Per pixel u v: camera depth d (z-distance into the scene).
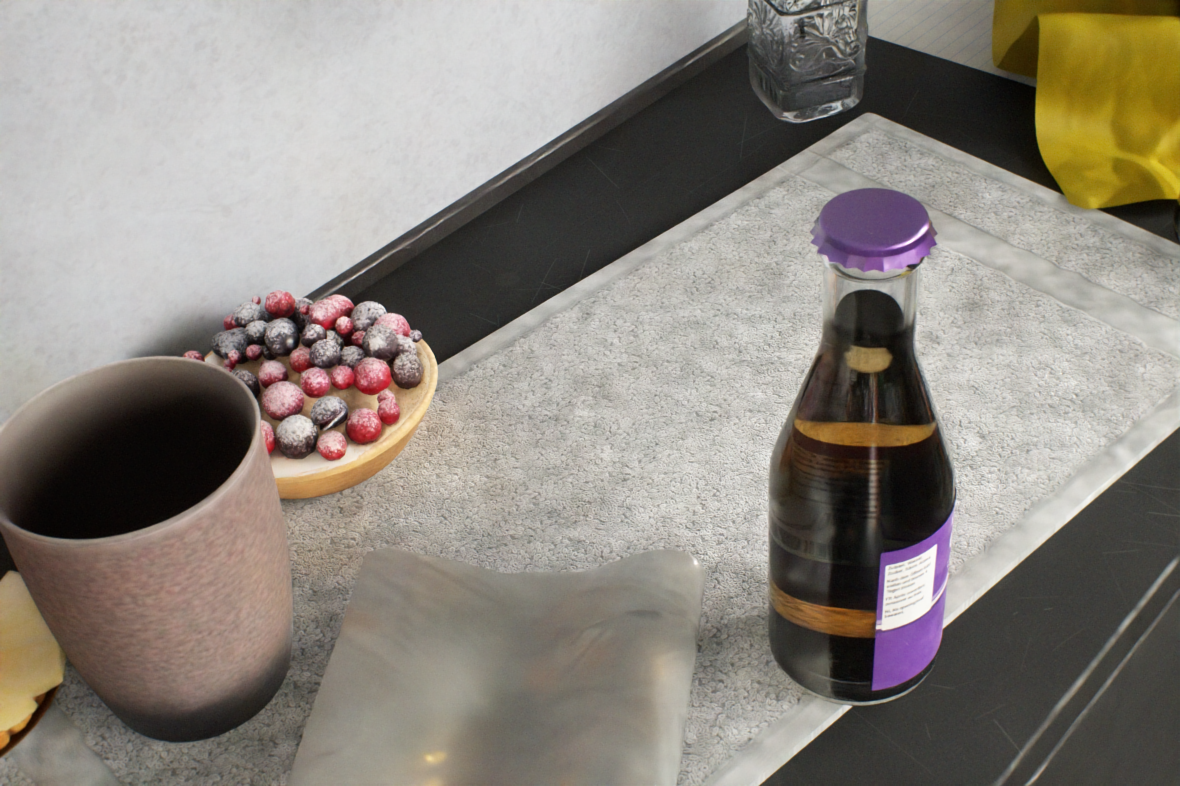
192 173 0.594
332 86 0.630
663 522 0.551
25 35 0.519
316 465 0.549
